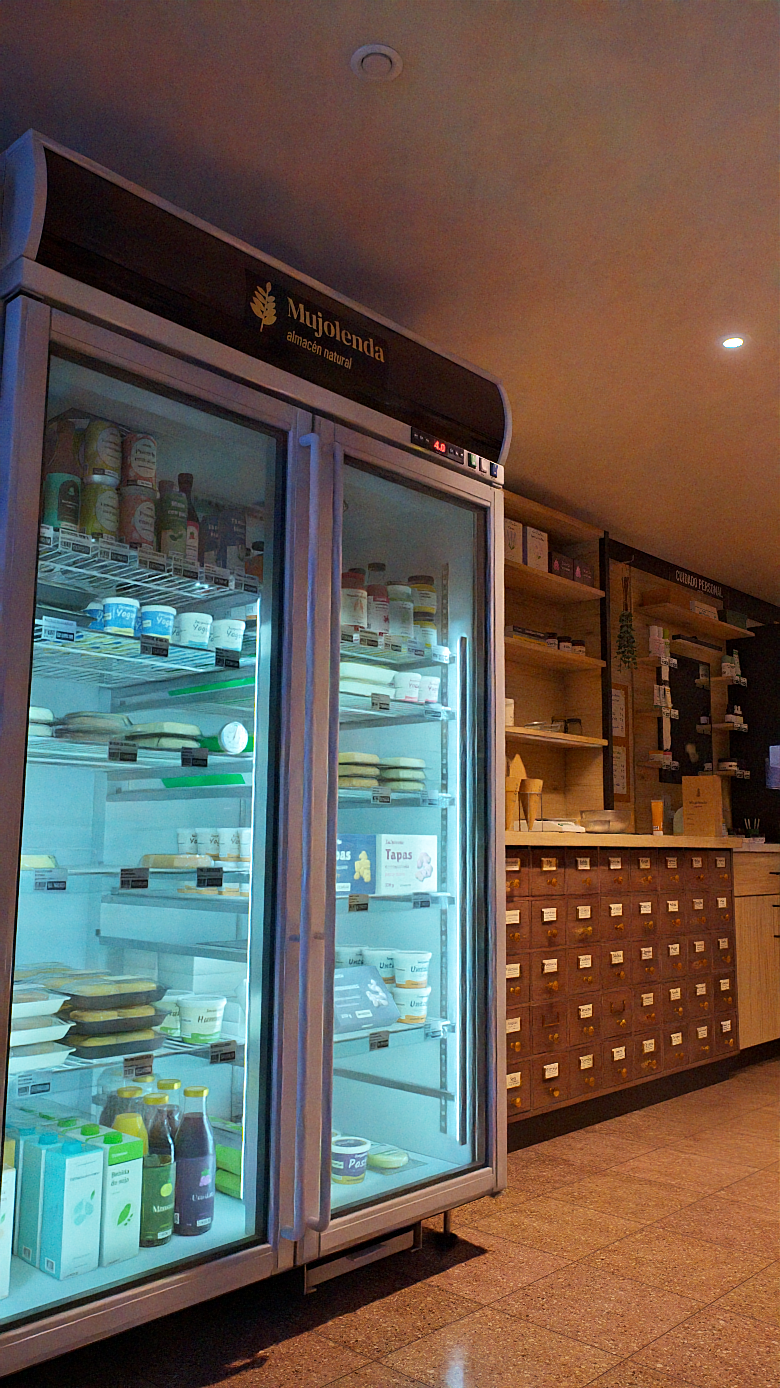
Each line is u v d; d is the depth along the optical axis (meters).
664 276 2.537
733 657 5.226
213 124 2.017
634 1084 3.578
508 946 3.143
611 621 4.596
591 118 1.990
